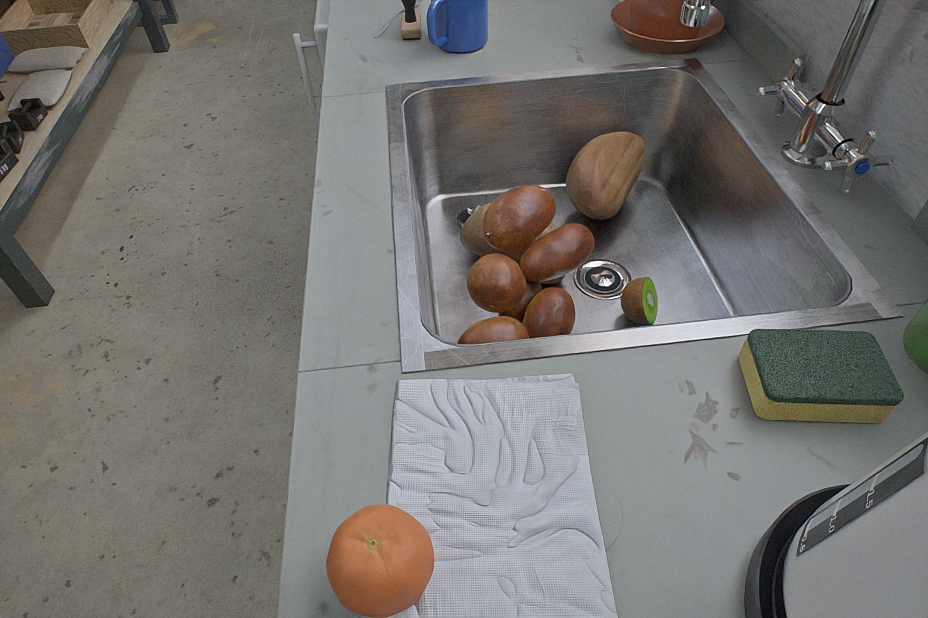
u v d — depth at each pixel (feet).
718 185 2.510
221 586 4.125
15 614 4.044
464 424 1.506
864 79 2.220
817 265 1.942
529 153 2.923
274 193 7.067
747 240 2.326
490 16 3.142
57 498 4.595
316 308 1.802
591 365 1.629
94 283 6.157
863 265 1.837
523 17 3.120
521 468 1.423
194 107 8.460
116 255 6.433
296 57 9.380
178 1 11.052
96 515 4.495
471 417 1.519
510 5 3.227
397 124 2.457
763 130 2.355
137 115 8.368
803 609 1.052
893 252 1.880
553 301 2.212
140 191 7.183
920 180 2.019
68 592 4.130
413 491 1.398
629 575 1.265
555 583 1.247
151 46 9.824
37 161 6.279
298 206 6.888
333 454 1.476
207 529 4.396
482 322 2.156
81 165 7.593
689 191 2.763
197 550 4.296
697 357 1.635
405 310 1.775
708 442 1.464
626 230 2.808
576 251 2.261
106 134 8.064
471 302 2.537
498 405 1.541
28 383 5.335
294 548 1.326
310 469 1.452
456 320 2.473
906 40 2.014
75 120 7.051
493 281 2.158
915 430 1.467
